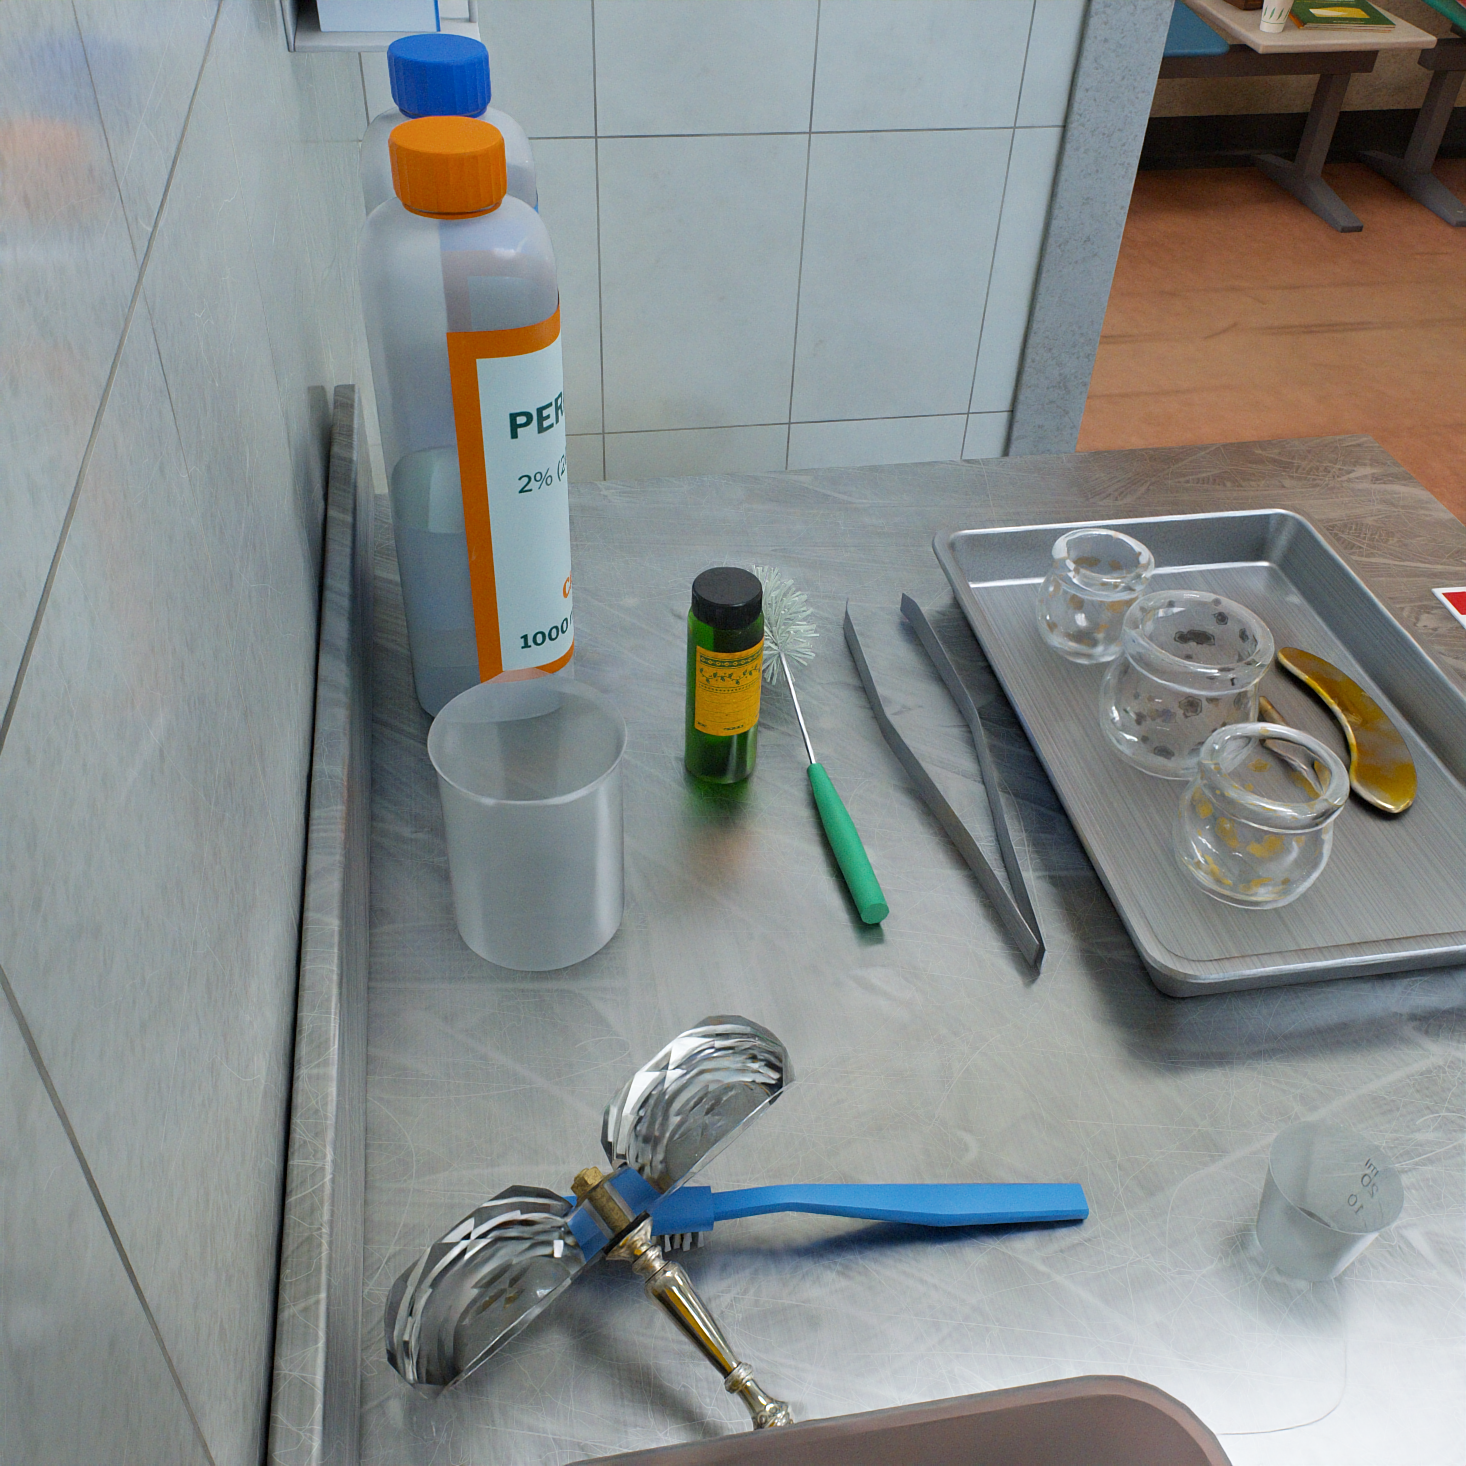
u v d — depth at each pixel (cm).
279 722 50.3
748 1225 49.5
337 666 60.7
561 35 126.3
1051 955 59.3
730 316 145.8
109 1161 25.9
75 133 30.2
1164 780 67.7
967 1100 53.7
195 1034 33.4
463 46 63.5
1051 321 151.4
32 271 26.1
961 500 86.4
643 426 152.0
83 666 26.9
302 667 57.6
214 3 51.2
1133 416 286.4
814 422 155.4
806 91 133.1
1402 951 56.0
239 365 48.7
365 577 72.1
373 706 69.7
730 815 64.9
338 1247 42.2
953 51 133.2
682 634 75.1
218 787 38.5
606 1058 54.5
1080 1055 55.5
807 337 148.8
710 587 60.9
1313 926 61.0
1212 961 55.2
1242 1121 53.6
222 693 40.3
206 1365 32.0
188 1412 30.1
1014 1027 56.4
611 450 153.1
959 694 70.8
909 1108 53.4
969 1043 55.7
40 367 26.0
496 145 54.7
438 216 55.2
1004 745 69.3
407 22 77.1
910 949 59.3
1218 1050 56.0
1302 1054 56.0
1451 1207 51.3
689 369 148.7
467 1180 50.4
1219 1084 54.8
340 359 88.4
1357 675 74.5
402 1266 47.9
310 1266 40.4
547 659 67.4
